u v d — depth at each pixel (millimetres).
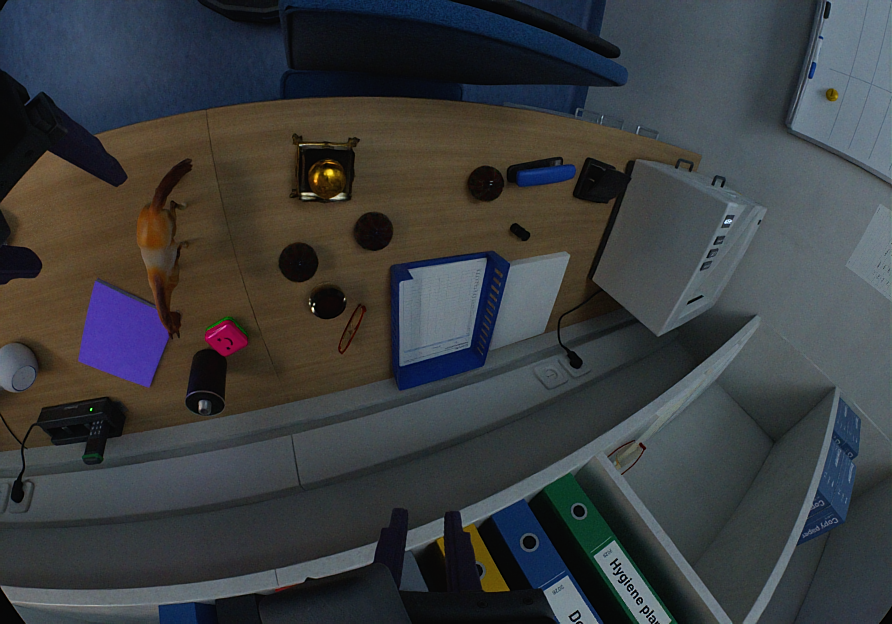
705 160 880
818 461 374
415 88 688
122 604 155
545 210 724
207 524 470
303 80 569
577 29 285
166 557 385
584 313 1113
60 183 252
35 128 61
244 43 722
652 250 736
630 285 822
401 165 517
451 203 606
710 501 606
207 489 495
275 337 608
